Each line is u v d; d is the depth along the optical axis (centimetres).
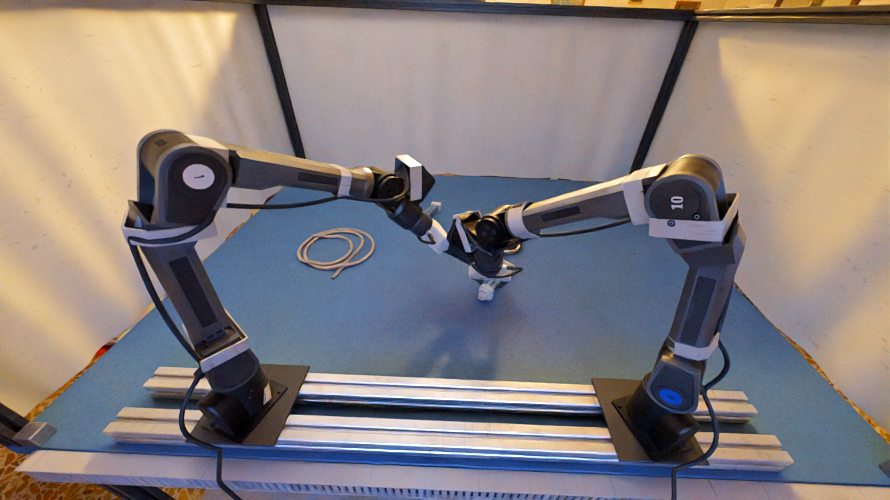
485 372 64.8
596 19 110.0
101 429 53.9
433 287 84.5
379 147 139.2
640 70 118.1
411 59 118.7
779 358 69.7
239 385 46.2
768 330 76.1
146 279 33.3
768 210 80.8
